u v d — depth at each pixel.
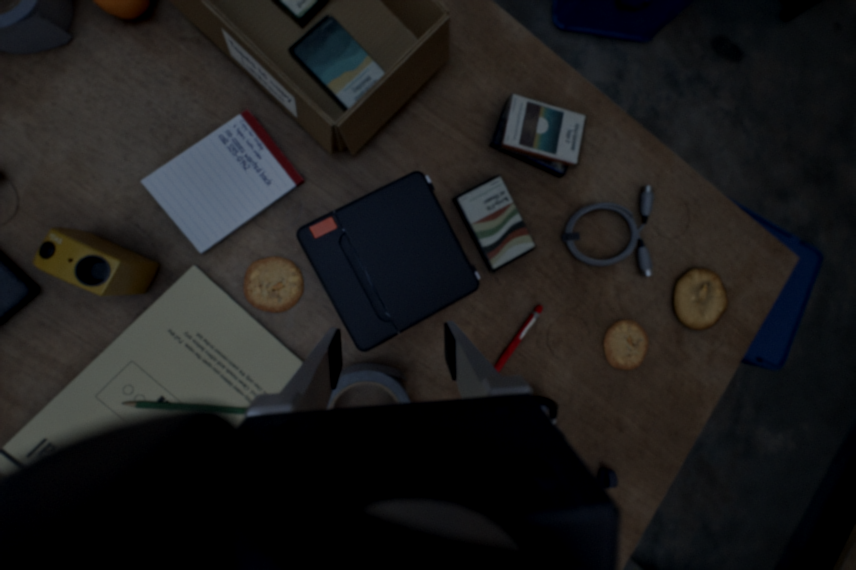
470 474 0.088
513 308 0.536
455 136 0.526
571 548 0.077
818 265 1.192
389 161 0.511
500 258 0.518
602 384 0.556
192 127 0.473
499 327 0.532
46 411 0.439
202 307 0.467
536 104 0.510
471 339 0.526
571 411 0.547
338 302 0.389
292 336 0.489
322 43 0.481
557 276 0.547
